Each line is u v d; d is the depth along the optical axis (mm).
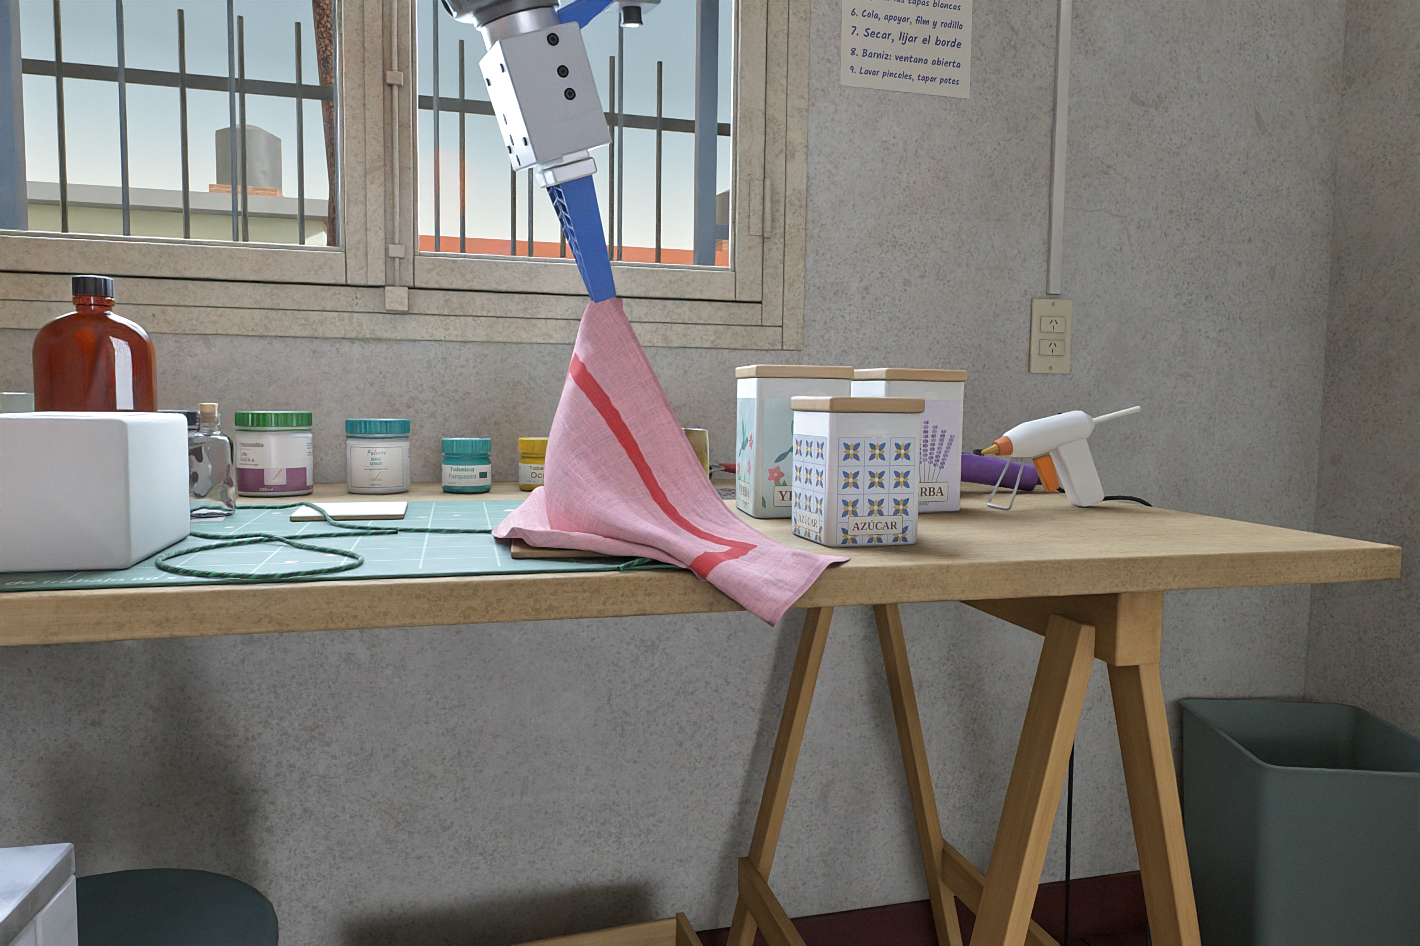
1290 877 1310
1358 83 1569
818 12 1352
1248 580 739
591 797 1351
